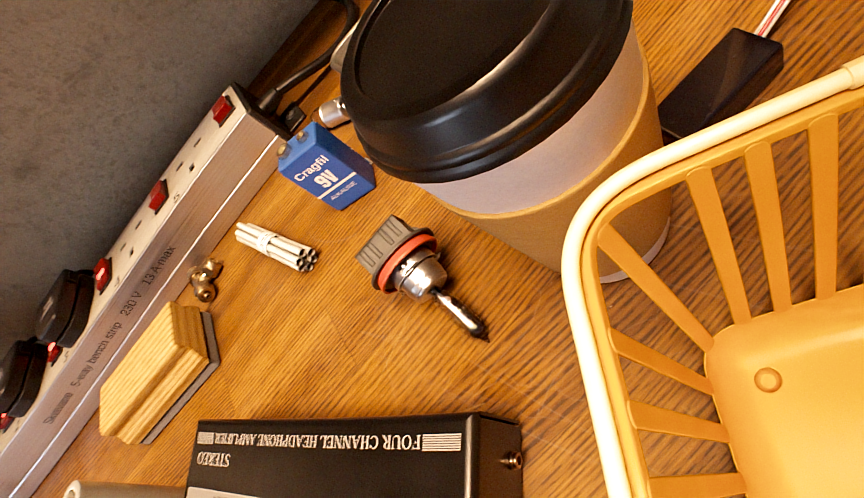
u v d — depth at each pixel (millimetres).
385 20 107
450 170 88
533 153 85
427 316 201
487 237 200
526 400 162
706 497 81
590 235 85
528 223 108
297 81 329
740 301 113
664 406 136
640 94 97
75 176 397
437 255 192
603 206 84
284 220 296
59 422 346
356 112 95
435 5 97
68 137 378
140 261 312
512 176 91
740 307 115
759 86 151
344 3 357
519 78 75
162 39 376
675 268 150
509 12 81
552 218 106
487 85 76
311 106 337
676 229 155
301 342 241
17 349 340
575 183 98
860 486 101
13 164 367
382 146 95
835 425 108
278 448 175
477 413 137
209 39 395
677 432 83
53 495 347
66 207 407
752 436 115
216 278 319
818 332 116
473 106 78
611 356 75
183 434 272
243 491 177
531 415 158
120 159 410
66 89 359
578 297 78
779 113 71
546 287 175
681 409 132
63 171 390
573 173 95
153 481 272
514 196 98
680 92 159
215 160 303
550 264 141
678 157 78
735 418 118
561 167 92
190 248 328
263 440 182
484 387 173
